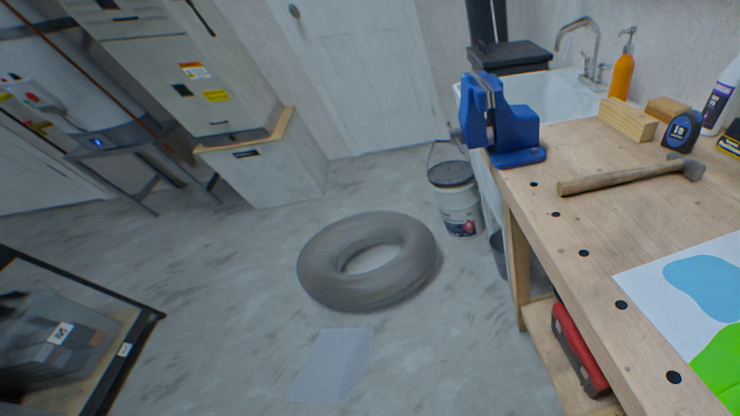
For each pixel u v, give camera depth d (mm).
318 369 1283
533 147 552
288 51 1917
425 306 1488
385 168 2412
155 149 1759
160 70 1415
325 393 1214
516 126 505
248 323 1453
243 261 1743
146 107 1909
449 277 1611
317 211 2049
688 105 622
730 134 527
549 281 1570
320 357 1321
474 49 1181
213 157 1748
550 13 1124
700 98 651
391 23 1970
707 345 295
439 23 2050
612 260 376
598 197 466
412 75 2240
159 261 1765
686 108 613
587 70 917
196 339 1402
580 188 460
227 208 2106
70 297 1599
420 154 2553
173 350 1366
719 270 359
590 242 399
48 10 1511
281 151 1839
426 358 1302
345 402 1187
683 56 658
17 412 1098
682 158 490
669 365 283
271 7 1738
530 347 1321
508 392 1194
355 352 1332
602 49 907
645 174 481
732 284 344
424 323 1422
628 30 696
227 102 1586
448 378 1239
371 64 2108
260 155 1819
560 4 1044
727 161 526
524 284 1035
